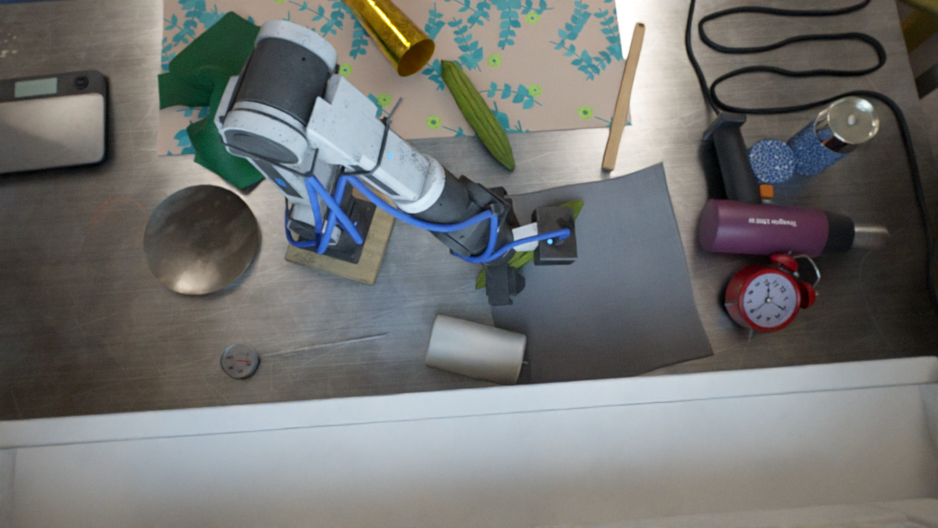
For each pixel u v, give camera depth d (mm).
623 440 709
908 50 1402
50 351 880
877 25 988
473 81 965
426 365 836
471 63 972
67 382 871
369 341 882
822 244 852
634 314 889
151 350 880
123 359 877
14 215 923
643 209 923
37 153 920
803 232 847
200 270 901
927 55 1971
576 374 871
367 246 893
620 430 711
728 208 853
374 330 886
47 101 938
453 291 898
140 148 945
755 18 991
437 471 702
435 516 692
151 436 711
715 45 974
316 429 712
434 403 718
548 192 928
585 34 982
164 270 900
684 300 893
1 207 925
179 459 705
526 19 988
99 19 992
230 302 895
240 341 883
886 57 976
